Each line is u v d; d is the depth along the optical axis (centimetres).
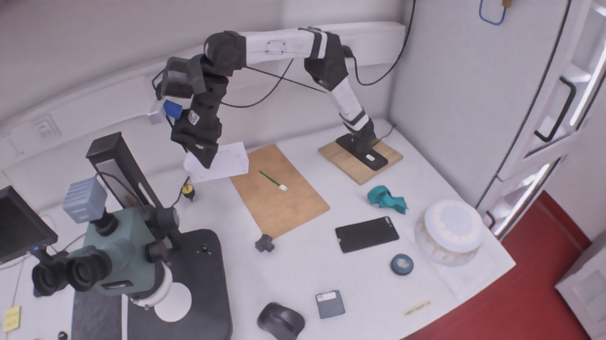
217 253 61.4
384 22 76.8
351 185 80.6
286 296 56.8
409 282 57.6
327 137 98.0
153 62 58.9
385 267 60.9
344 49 71.0
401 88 93.7
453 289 55.0
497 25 46.3
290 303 55.6
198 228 70.5
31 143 53.3
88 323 47.8
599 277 82.5
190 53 60.4
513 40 45.6
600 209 111.4
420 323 50.3
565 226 140.9
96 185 31.4
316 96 91.0
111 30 52.6
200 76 42.0
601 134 103.6
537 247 134.9
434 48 71.1
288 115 92.4
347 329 50.9
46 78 50.8
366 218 71.6
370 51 77.4
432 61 73.9
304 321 51.3
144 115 72.3
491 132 60.8
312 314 53.6
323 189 79.8
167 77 39.6
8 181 61.0
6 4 32.7
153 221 46.0
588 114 63.7
